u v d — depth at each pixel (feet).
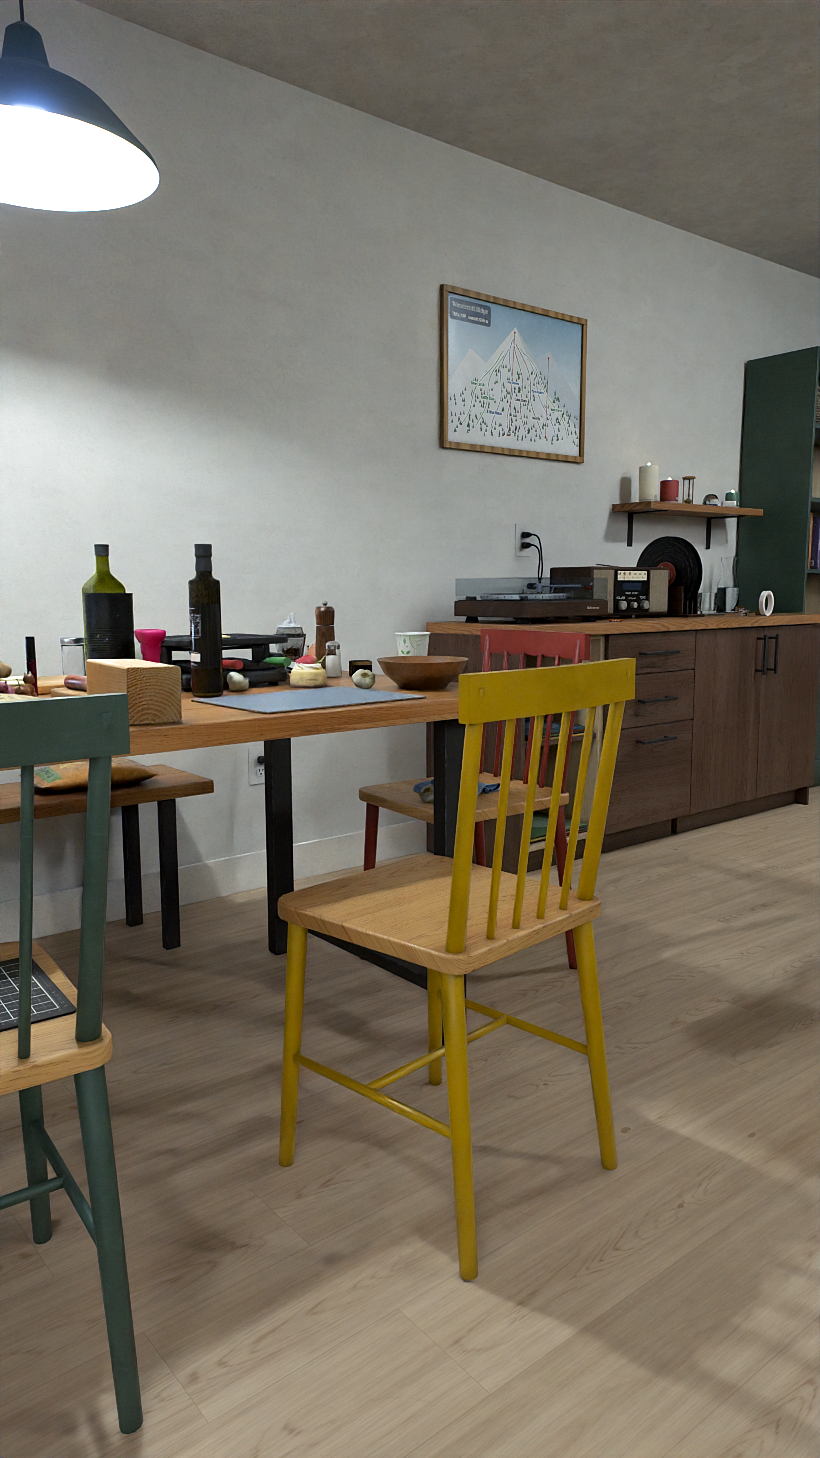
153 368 9.192
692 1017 7.297
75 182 6.229
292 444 10.201
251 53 9.248
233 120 9.454
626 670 5.004
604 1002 7.555
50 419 8.657
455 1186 4.556
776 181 12.197
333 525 10.620
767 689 13.259
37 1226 4.818
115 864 9.450
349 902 5.224
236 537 9.903
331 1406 3.886
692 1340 4.216
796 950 8.639
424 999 7.614
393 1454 3.679
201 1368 4.076
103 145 5.999
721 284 14.440
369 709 5.760
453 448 11.521
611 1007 7.466
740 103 10.254
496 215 11.620
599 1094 5.354
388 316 10.798
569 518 12.940
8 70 5.157
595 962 5.309
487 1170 5.401
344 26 8.815
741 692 12.878
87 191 6.262
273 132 9.726
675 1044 6.870
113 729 3.412
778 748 13.585
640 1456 3.673
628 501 13.651
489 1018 7.278
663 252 13.560
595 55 9.307
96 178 6.189
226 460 9.749
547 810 11.991
